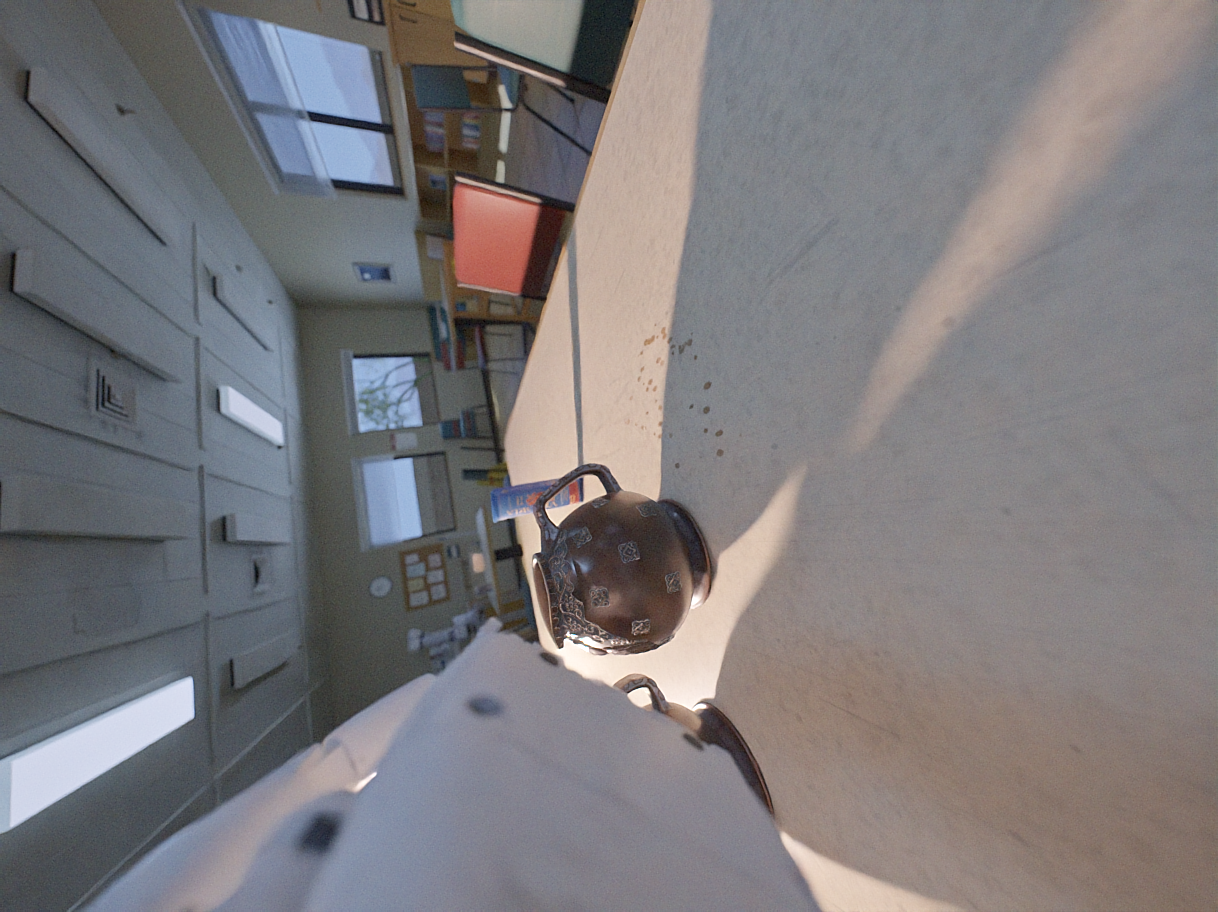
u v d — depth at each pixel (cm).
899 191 12.6
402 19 292.0
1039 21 9.3
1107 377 9.1
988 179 10.6
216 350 384.1
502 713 5.8
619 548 22.3
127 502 242.7
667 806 5.6
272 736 382.3
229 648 337.4
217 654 320.6
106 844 206.0
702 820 5.7
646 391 29.9
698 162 21.0
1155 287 8.3
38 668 187.5
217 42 321.1
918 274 12.4
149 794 236.9
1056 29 9.1
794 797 21.1
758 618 21.8
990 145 10.4
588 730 6.5
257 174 432.7
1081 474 9.8
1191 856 8.9
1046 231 9.7
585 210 35.7
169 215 326.8
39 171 225.7
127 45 311.8
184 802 262.4
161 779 247.3
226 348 407.4
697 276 22.5
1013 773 11.9
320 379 641.6
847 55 13.4
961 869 13.6
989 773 12.5
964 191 11.1
